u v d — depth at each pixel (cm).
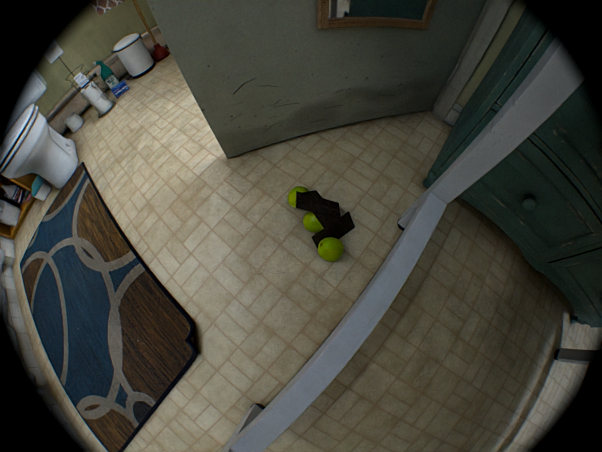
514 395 40.6
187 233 62.2
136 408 41.7
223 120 54.3
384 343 51.0
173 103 85.3
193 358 48.3
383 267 37.5
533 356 44.5
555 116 21.1
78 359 45.1
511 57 22.3
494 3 27.6
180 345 49.9
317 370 30.5
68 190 69.9
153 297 54.4
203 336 52.0
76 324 49.6
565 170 25.4
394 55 48.8
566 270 37.8
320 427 43.3
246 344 51.5
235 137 62.3
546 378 40.2
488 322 50.7
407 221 55.6
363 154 70.9
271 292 56.2
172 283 57.0
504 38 35.0
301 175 68.2
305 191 59.2
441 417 41.9
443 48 47.5
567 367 39.5
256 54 39.5
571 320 45.4
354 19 35.5
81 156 78.6
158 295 54.6
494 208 48.6
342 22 35.8
